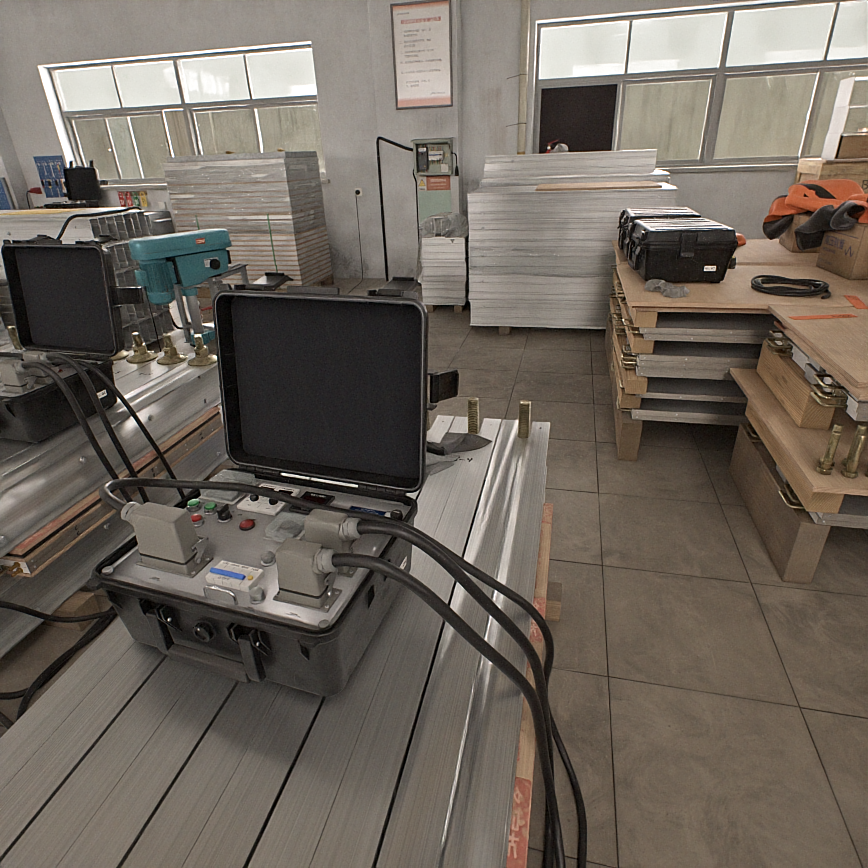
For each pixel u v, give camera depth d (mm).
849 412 1667
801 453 1752
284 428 1298
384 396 1189
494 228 4353
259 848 754
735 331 2389
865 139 4766
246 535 1097
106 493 1023
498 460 1673
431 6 5416
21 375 1823
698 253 2582
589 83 5712
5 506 1667
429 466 1645
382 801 803
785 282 2590
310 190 6069
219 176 5690
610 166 5065
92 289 2104
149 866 739
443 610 866
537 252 4362
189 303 3676
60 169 7321
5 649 1674
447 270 5258
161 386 2334
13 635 1722
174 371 2497
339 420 1243
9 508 1679
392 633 1084
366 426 1224
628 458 2722
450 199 6176
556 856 1178
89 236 4091
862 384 1530
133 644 1083
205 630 928
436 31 5499
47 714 951
